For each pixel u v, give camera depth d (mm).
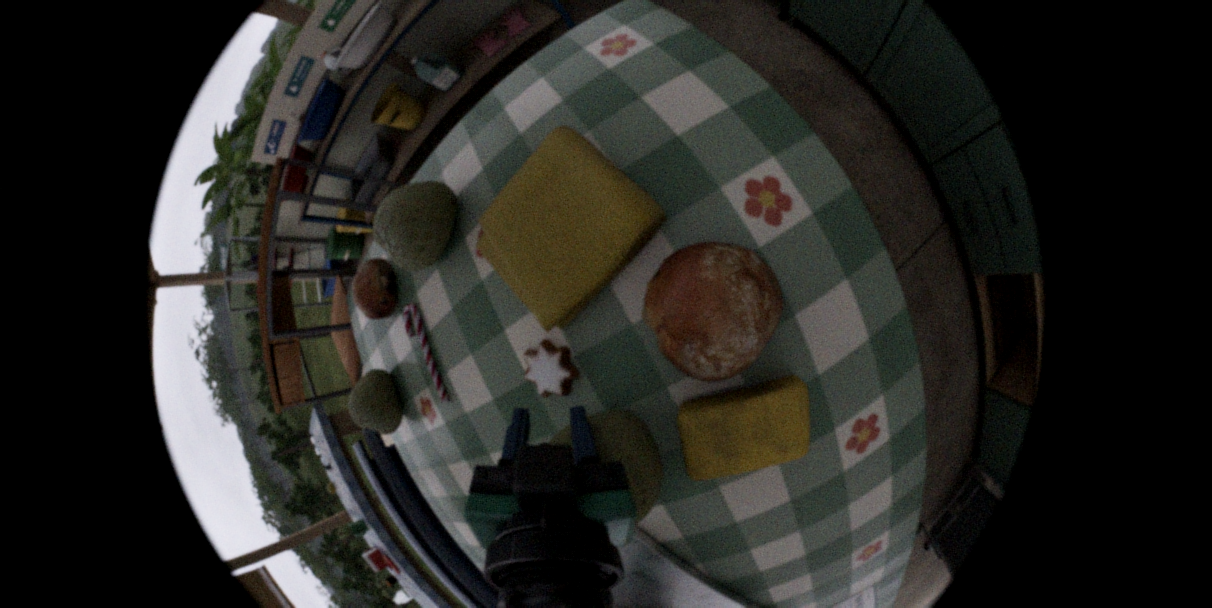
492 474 114
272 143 602
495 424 297
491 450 304
